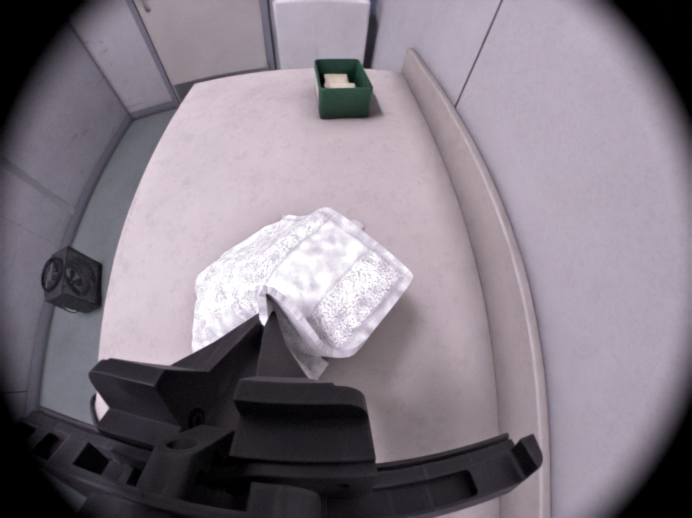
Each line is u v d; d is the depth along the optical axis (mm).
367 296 160
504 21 160
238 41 1271
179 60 1271
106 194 1287
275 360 77
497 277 243
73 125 996
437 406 222
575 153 135
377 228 295
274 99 388
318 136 350
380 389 227
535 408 163
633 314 95
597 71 94
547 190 174
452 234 301
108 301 229
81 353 874
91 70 1007
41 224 862
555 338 168
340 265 166
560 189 158
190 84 1500
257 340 107
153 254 260
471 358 244
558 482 124
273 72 434
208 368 68
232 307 133
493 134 238
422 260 284
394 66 543
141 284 244
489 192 247
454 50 268
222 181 308
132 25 910
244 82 415
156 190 297
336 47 685
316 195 307
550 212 174
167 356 217
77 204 1152
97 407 177
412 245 290
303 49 680
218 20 1079
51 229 941
